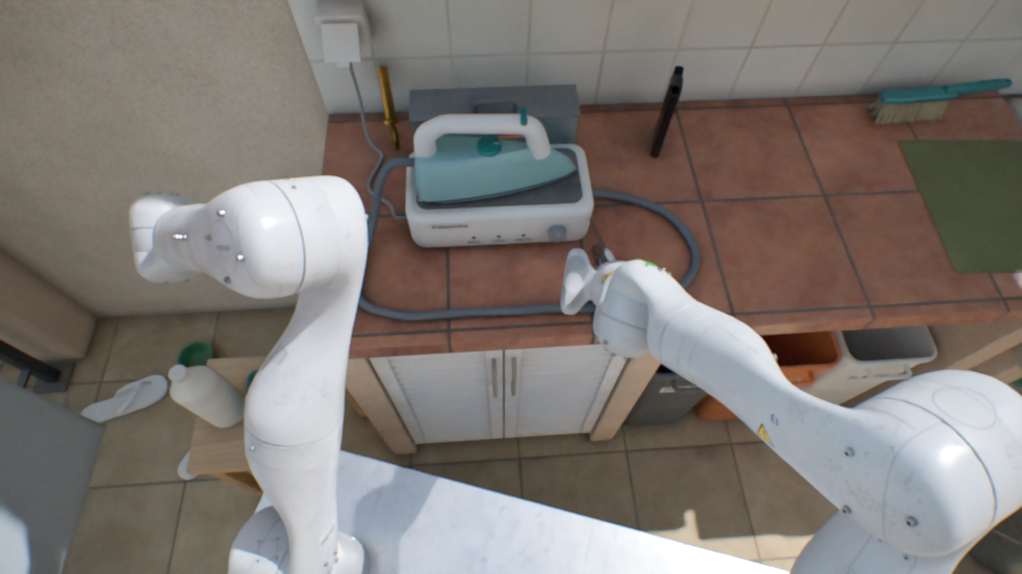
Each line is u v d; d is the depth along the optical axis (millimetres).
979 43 1191
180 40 1062
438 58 1128
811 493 1723
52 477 1275
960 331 1348
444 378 1246
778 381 415
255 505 1675
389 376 1201
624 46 1134
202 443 1343
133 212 647
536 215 994
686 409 1673
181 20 1027
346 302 499
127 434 1766
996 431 328
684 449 1778
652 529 1666
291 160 1357
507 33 1089
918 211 1134
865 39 1161
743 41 1144
